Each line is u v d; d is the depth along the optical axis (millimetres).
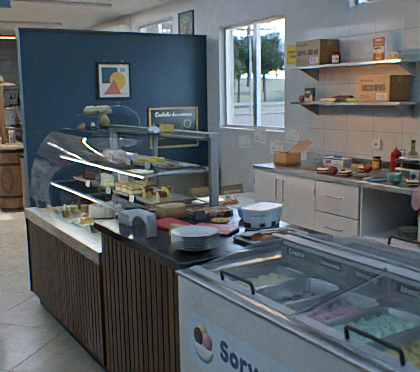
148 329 2594
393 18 4589
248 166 6480
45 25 9889
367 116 4918
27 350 3586
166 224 2810
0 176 7868
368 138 4932
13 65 14251
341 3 5050
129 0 7501
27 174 6104
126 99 6548
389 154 4753
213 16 6801
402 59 4243
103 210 3920
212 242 2385
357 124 5024
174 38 6764
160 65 6713
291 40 5660
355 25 4936
